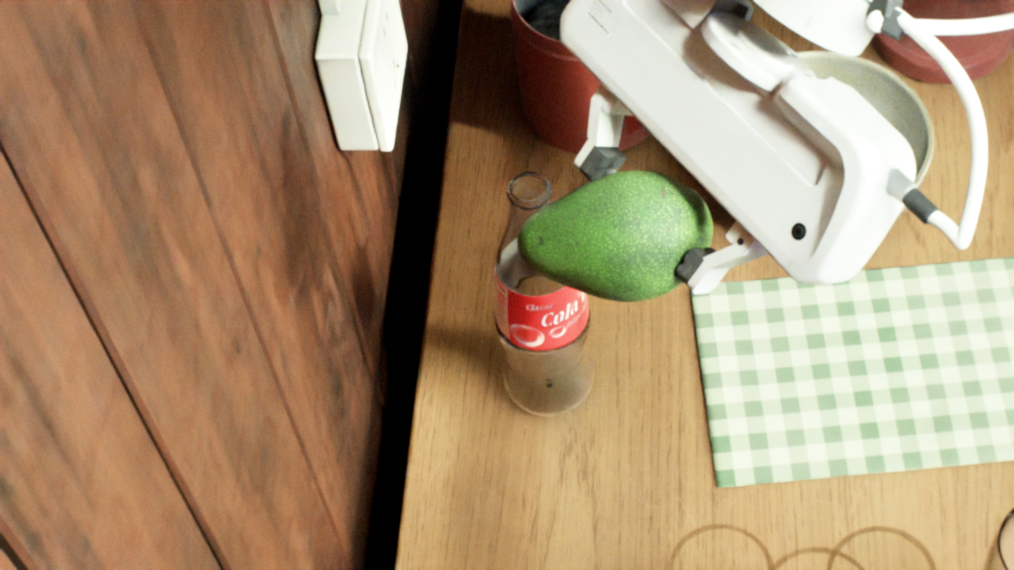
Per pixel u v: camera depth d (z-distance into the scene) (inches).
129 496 26.21
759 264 46.26
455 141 49.78
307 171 38.05
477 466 43.60
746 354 44.55
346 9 38.89
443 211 48.37
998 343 43.97
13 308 21.67
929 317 44.64
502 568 41.90
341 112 39.67
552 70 46.34
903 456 42.44
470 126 50.05
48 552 22.87
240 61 32.40
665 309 45.74
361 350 44.29
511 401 44.60
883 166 29.68
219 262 31.13
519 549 42.15
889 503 41.82
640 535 42.03
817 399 43.56
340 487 41.83
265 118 34.33
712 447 43.10
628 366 44.84
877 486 42.12
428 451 43.99
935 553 40.92
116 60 25.45
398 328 49.63
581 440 43.73
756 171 31.04
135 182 26.42
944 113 48.60
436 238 47.87
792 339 44.68
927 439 42.62
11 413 21.62
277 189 35.38
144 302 26.92
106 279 25.16
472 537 42.47
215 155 30.83
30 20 22.10
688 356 44.83
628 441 43.57
